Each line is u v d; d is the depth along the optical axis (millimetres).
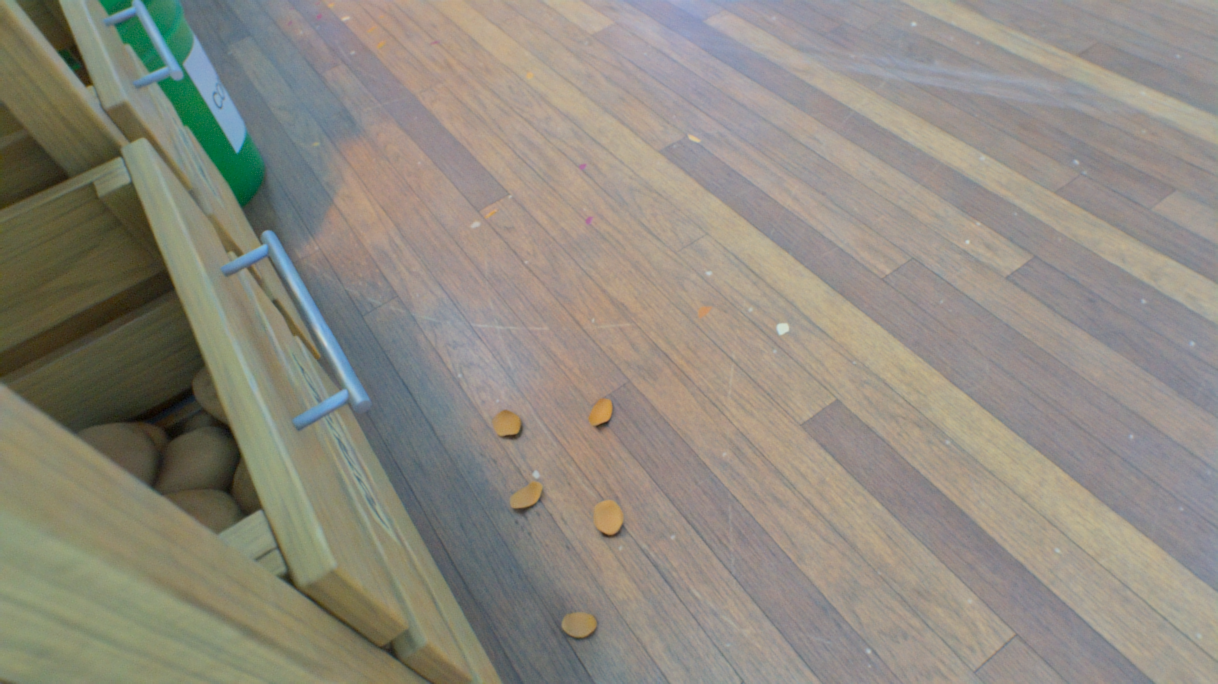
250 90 1465
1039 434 808
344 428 656
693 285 1003
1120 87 1129
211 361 395
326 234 1168
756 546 776
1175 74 1130
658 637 733
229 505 552
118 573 187
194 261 447
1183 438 783
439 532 833
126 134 590
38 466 175
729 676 703
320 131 1344
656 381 918
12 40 471
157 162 523
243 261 508
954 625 703
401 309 1048
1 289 527
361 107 1373
